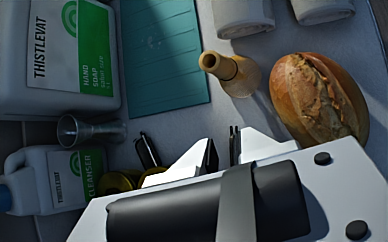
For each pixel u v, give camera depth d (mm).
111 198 126
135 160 502
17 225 434
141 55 495
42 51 361
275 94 344
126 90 507
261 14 374
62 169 424
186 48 459
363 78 352
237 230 62
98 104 457
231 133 408
